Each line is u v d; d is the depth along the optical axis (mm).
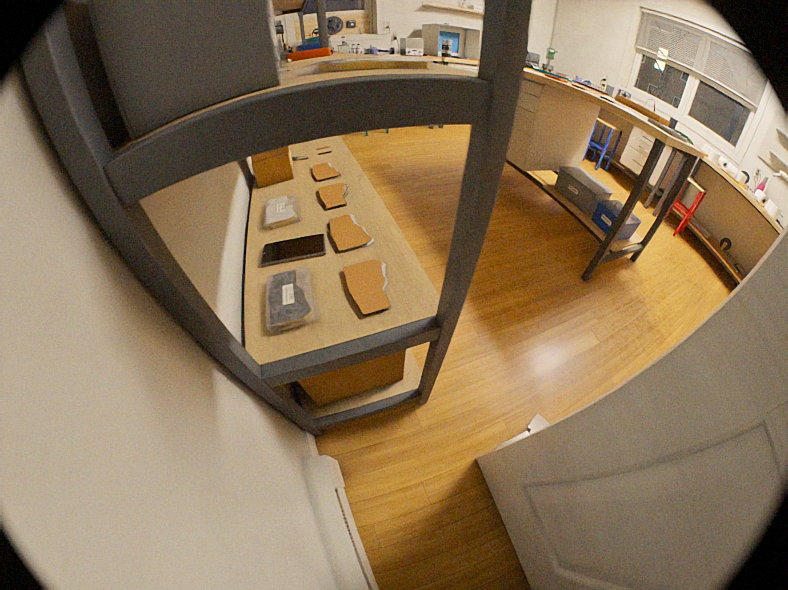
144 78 119
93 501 82
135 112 136
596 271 1270
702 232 1382
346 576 439
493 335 1055
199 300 286
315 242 638
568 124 1209
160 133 138
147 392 191
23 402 59
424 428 850
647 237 1169
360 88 165
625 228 1117
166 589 91
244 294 596
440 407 892
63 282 112
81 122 90
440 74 190
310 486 580
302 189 819
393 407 829
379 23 1934
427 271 1268
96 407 122
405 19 1946
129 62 100
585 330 1048
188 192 368
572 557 321
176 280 239
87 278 140
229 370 404
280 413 604
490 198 287
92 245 148
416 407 895
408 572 564
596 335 1028
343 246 625
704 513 101
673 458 162
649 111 764
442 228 1463
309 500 544
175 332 273
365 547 618
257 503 314
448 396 914
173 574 108
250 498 302
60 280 109
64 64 51
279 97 152
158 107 145
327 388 712
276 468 445
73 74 64
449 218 1521
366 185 815
